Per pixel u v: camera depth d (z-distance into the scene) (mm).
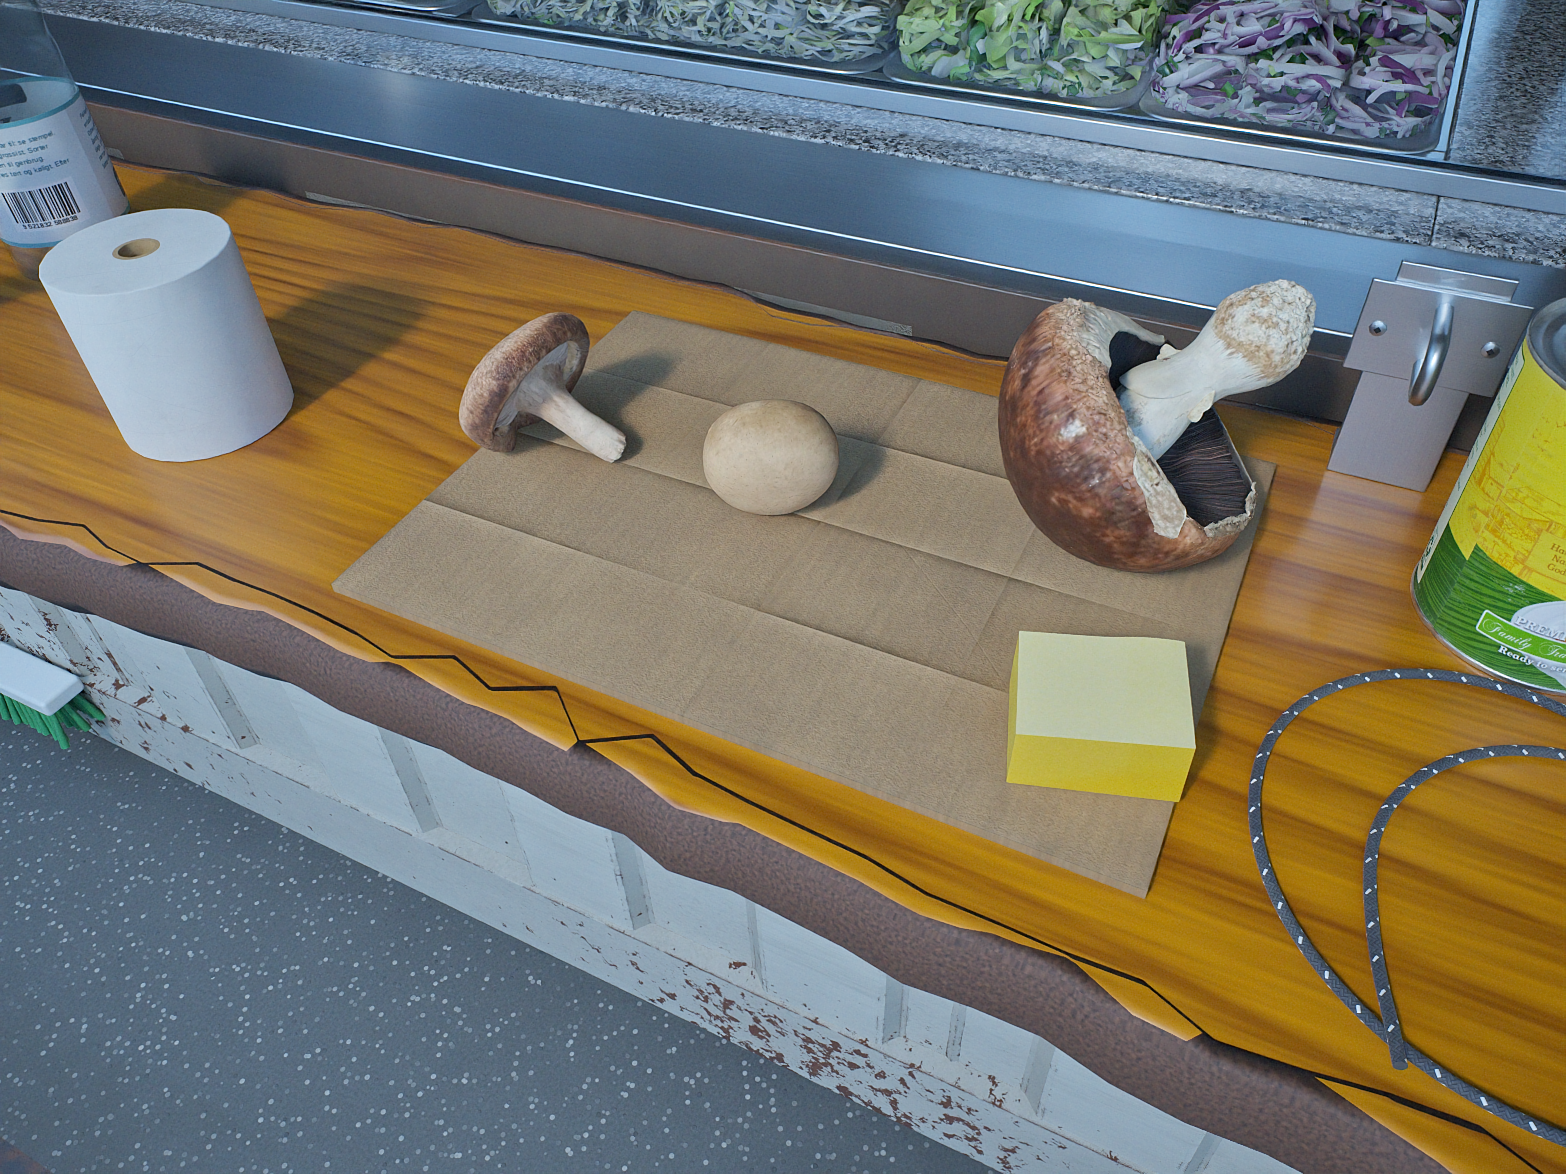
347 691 406
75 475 481
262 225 645
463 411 445
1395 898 318
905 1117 1159
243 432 488
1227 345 375
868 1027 1080
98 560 444
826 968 1042
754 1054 1234
